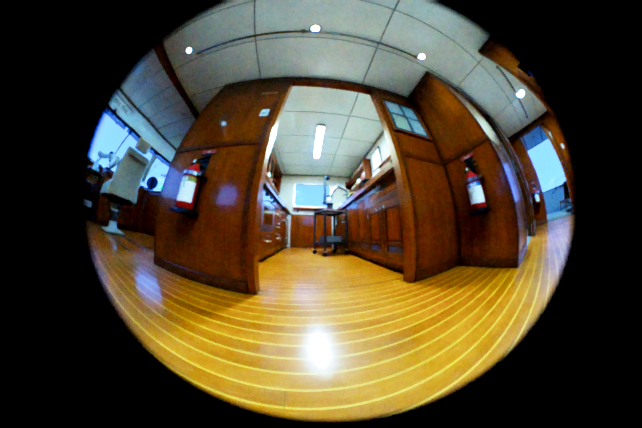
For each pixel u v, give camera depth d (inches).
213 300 13.67
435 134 38.93
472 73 19.10
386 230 42.73
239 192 25.55
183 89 26.44
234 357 4.09
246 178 26.59
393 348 6.83
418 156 35.76
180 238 20.05
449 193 34.48
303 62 33.64
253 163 27.58
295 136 83.84
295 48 26.28
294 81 39.75
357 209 71.38
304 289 26.06
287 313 15.34
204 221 22.51
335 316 15.16
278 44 23.03
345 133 81.95
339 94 51.94
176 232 20.13
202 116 29.71
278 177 139.48
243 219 24.12
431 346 5.22
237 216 24.20
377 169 88.96
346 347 8.16
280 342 8.41
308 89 48.53
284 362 5.31
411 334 8.40
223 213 23.81
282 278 32.70
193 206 21.13
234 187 25.65
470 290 12.88
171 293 9.45
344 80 43.63
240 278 20.84
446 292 15.88
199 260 19.91
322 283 30.46
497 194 18.87
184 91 28.04
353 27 16.72
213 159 26.48
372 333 10.28
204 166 25.44
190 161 25.23
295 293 23.51
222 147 27.69
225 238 22.56
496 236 18.11
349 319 14.15
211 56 17.64
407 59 27.38
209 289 16.93
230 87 35.70
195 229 21.58
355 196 70.19
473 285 13.96
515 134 35.40
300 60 32.49
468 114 22.69
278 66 33.97
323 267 48.02
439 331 7.08
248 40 17.32
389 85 43.58
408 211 29.84
